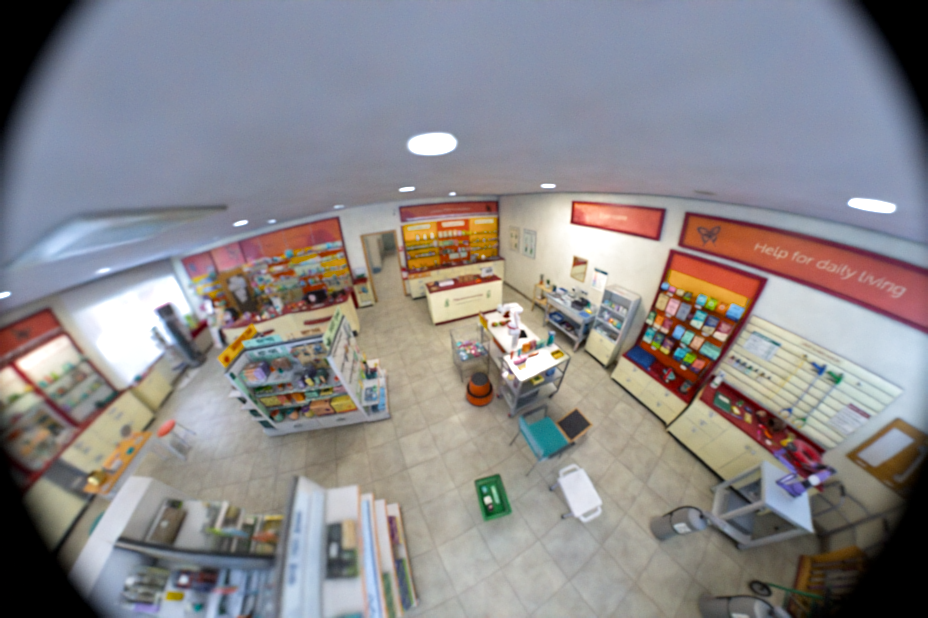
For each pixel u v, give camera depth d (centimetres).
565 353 229.2
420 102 38.4
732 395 114.8
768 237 80.9
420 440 212.2
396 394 280.6
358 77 24.3
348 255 499.0
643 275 232.5
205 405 189.3
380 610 37.4
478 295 463.5
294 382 191.8
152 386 141.9
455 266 582.9
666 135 39.8
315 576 37.6
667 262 190.9
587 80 26.1
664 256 196.9
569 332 356.9
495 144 78.7
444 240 583.1
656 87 21.5
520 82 30.5
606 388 256.9
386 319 489.7
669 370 179.0
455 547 104.7
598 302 324.6
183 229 87.4
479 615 53.9
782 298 75.1
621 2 8.3
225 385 241.1
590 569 72.3
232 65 10.5
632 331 262.0
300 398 189.5
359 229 483.3
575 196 320.6
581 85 28.3
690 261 163.8
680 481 110.3
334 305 369.4
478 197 565.1
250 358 172.3
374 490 149.9
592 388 262.6
